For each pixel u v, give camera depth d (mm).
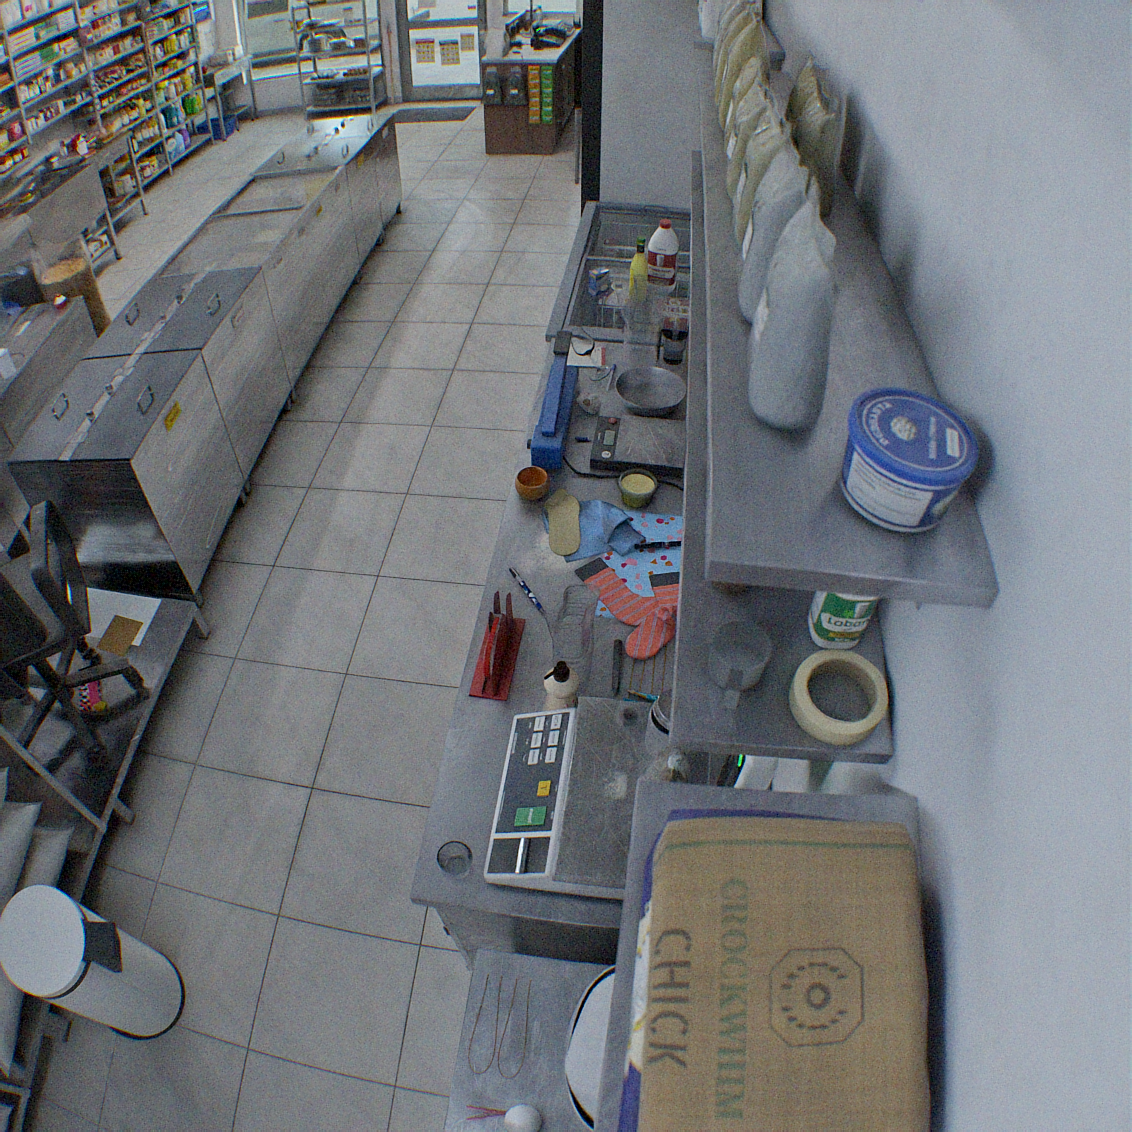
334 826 2302
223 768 2415
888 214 893
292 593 2909
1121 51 311
